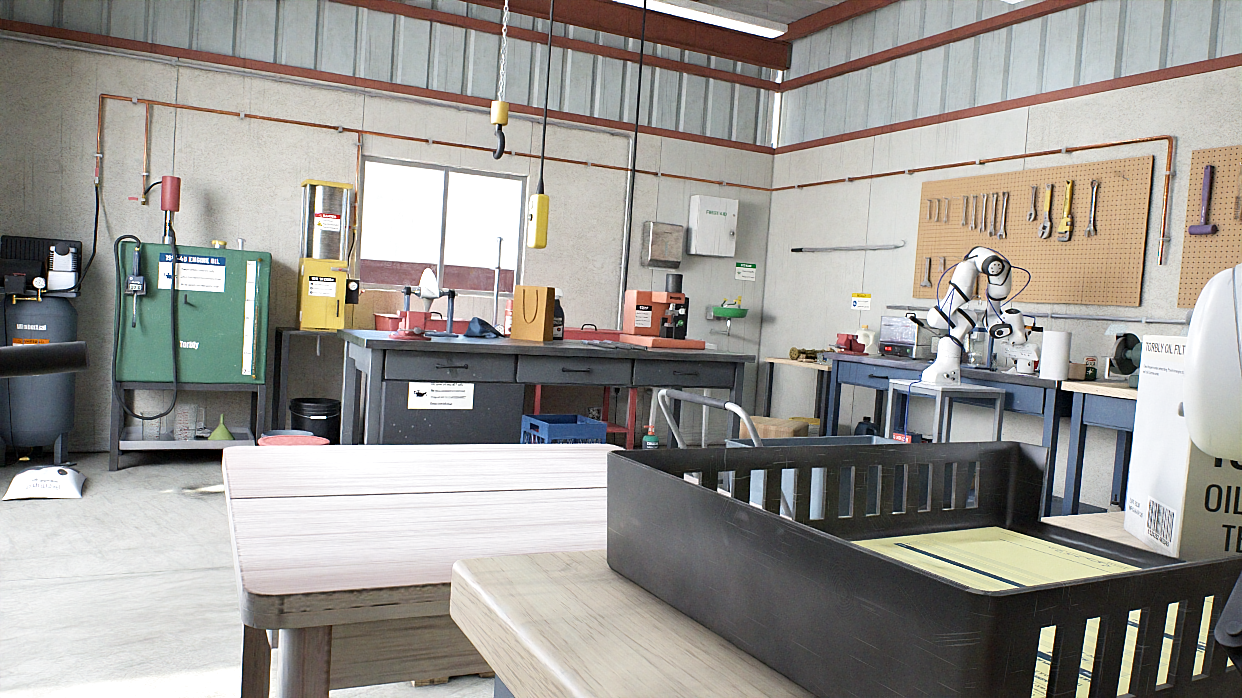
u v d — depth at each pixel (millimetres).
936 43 5869
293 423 5582
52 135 5158
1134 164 4574
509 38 6409
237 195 5627
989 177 5404
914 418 5914
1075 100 4921
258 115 5644
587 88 6709
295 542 1178
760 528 368
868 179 6395
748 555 375
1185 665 330
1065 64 5065
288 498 1413
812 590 340
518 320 4629
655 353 4379
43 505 4118
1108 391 3942
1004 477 650
